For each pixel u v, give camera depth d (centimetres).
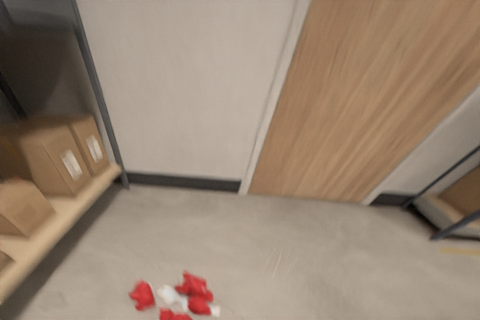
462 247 101.1
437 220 102.6
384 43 69.4
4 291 58.4
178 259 89.7
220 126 98.0
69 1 63.2
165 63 80.6
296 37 70.1
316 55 73.8
